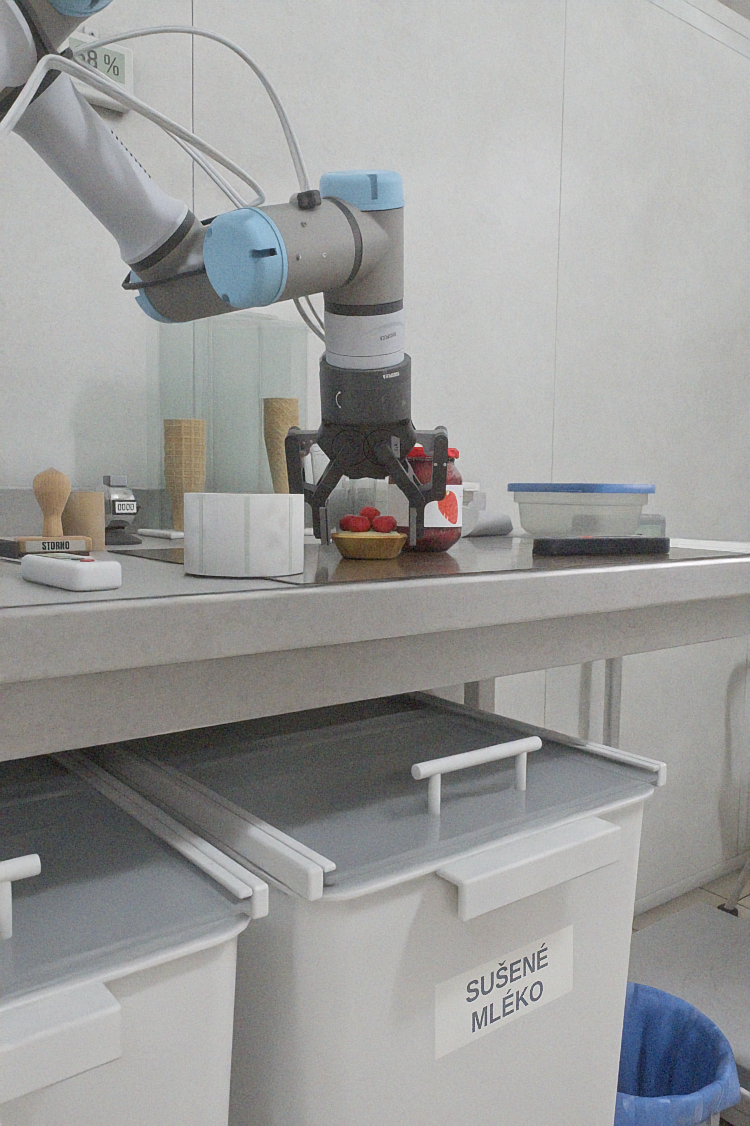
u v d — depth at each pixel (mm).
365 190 627
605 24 1689
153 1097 530
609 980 809
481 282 1544
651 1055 1172
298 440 738
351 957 615
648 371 1852
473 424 1558
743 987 1548
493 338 1572
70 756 823
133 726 531
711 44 1900
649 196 1810
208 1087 554
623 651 821
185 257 640
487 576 664
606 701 1723
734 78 1962
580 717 1801
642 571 778
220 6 1210
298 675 601
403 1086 660
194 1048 544
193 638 517
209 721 562
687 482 1969
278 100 585
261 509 601
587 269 1711
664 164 1832
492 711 1520
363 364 684
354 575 625
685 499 1969
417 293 1458
